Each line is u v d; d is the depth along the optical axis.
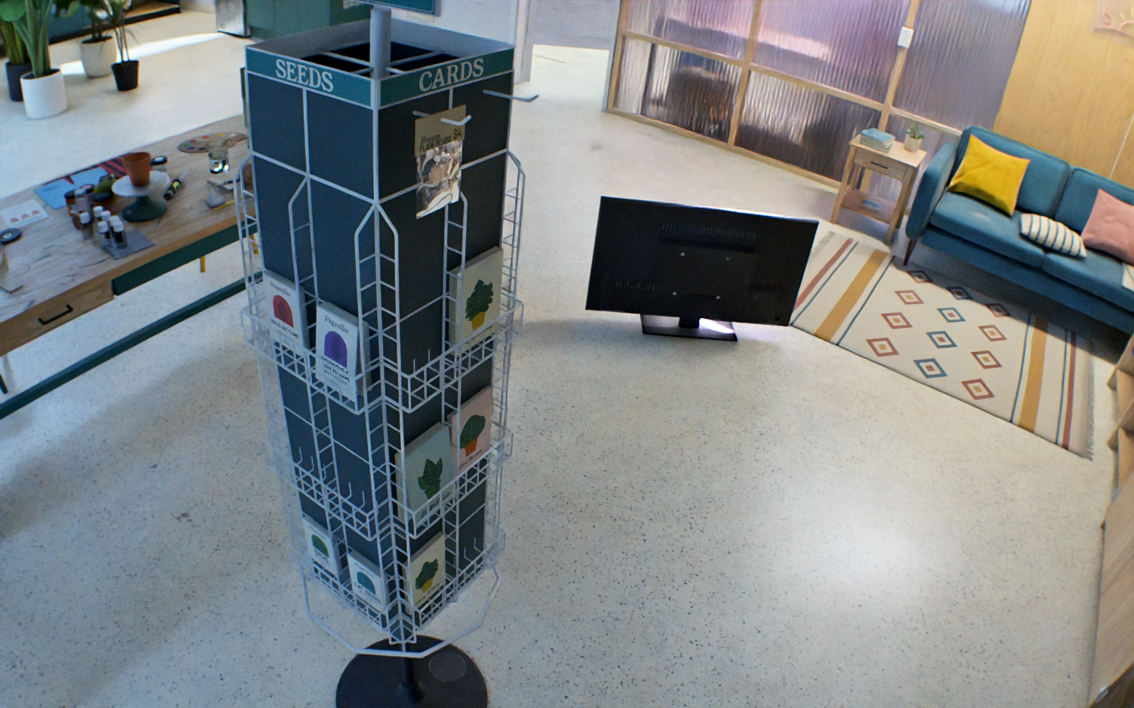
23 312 1.843
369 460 1.107
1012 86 4.212
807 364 3.411
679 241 3.267
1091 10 3.710
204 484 2.421
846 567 2.449
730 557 2.446
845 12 4.933
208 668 1.877
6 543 2.059
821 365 3.418
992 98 7.835
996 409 3.283
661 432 2.923
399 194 0.924
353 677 1.914
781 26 8.869
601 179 4.868
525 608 2.203
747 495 2.691
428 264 1.038
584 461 2.748
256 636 1.989
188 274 3.463
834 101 6.806
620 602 2.258
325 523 1.384
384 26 0.926
